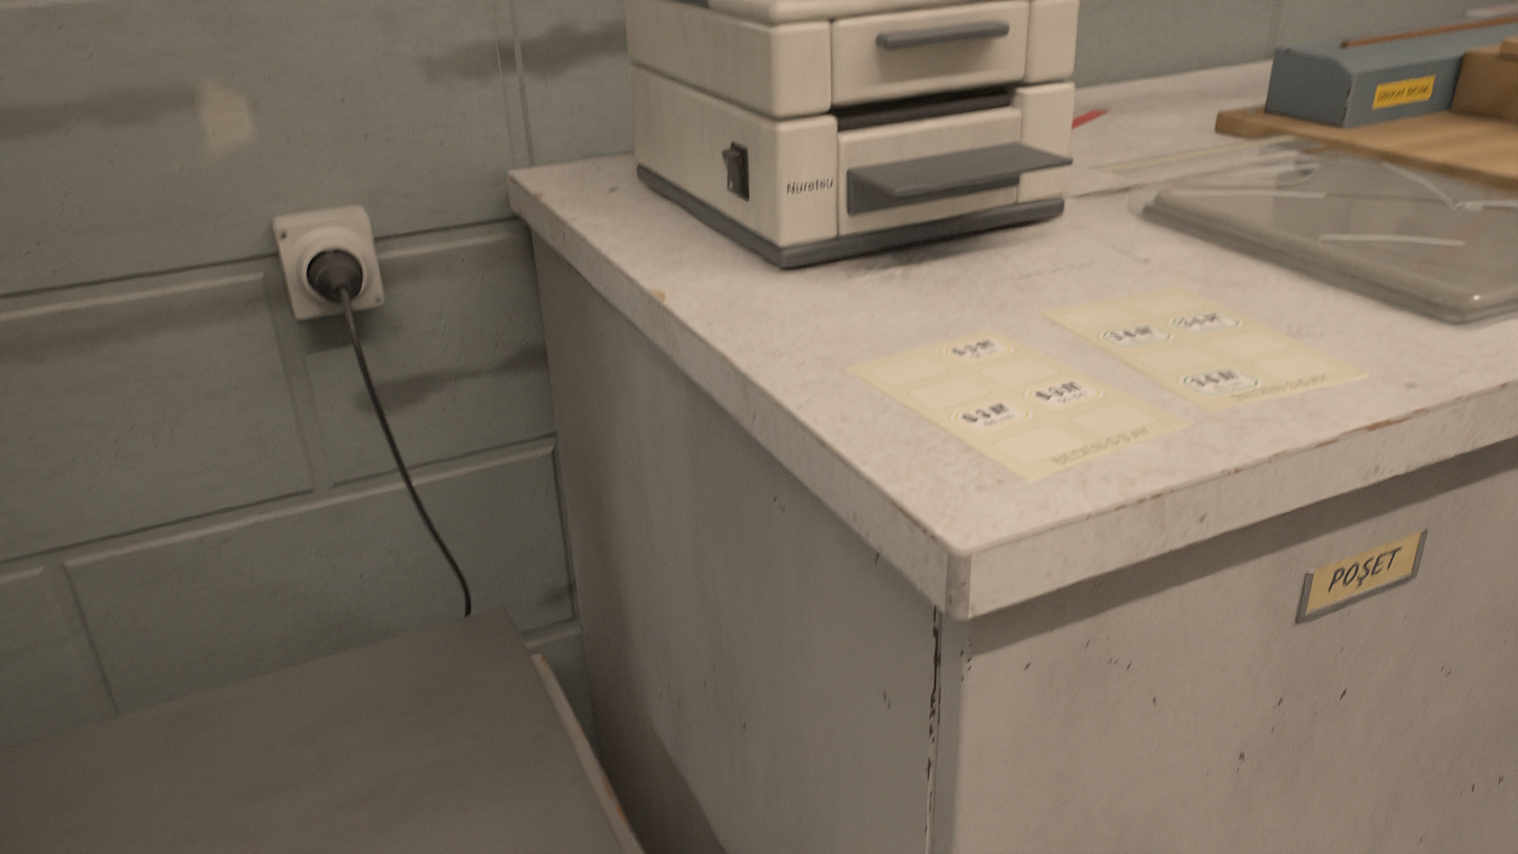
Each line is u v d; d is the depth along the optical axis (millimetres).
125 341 844
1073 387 502
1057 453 450
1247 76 1119
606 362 804
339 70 833
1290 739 560
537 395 1002
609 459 857
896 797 518
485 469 1008
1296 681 542
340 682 878
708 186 720
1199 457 445
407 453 972
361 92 845
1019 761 475
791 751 633
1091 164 847
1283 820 589
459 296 937
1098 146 894
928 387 509
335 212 857
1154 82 1112
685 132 735
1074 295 607
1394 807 635
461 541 1025
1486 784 673
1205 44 1166
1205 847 566
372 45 836
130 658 939
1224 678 516
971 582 399
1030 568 409
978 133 670
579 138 928
